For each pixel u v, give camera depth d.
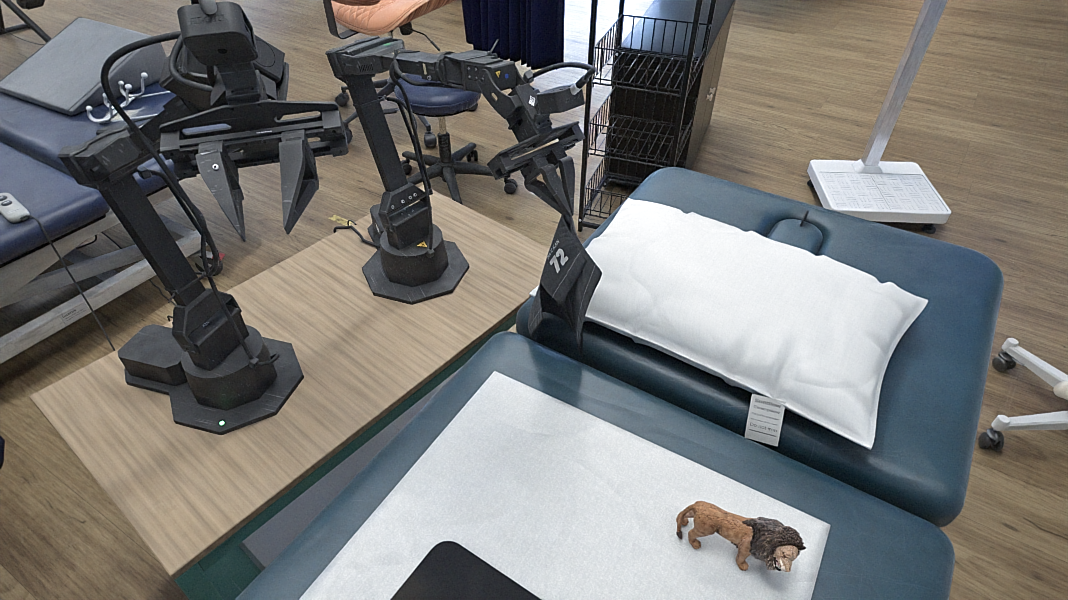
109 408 1.070
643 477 0.860
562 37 2.539
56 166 2.034
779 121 3.178
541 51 2.543
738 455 0.889
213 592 0.941
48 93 2.238
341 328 1.205
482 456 0.886
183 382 1.096
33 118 2.187
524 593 0.743
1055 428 1.717
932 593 0.753
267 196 2.715
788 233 1.271
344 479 1.404
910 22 4.138
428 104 2.323
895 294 1.008
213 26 0.498
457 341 1.177
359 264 1.348
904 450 0.893
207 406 1.059
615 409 0.949
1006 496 1.649
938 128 3.095
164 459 0.995
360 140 3.077
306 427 1.036
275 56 0.641
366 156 2.963
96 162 0.768
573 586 0.752
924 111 3.228
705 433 0.916
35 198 1.826
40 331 1.919
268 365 1.075
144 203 0.896
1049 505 1.631
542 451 0.891
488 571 0.762
